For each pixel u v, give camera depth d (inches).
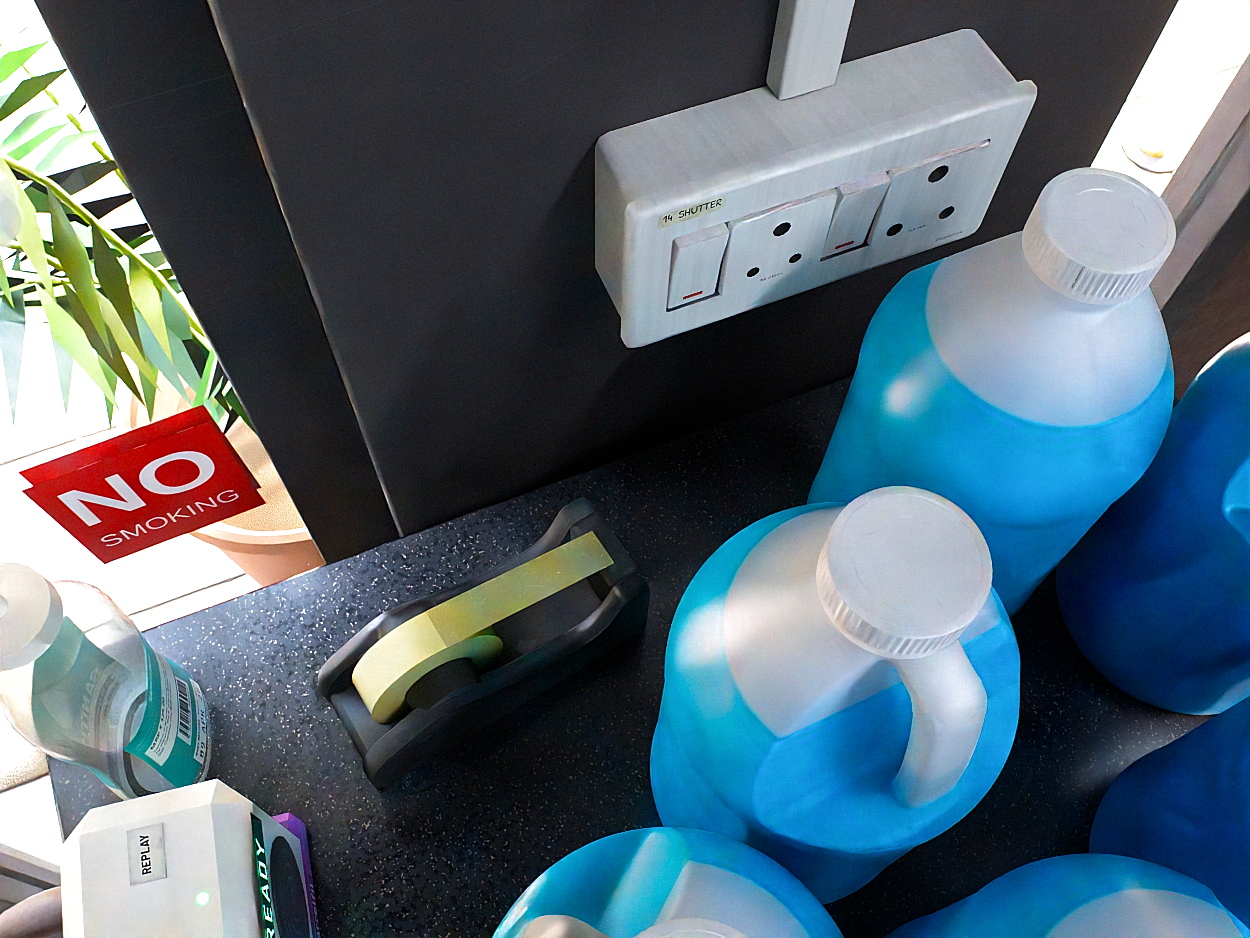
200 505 25.58
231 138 16.23
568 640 20.60
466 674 19.50
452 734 20.17
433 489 23.53
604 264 18.50
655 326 18.33
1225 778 15.39
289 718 21.11
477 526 23.07
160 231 17.15
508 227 17.55
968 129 17.14
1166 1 19.33
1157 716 21.34
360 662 19.23
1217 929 11.70
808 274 18.86
